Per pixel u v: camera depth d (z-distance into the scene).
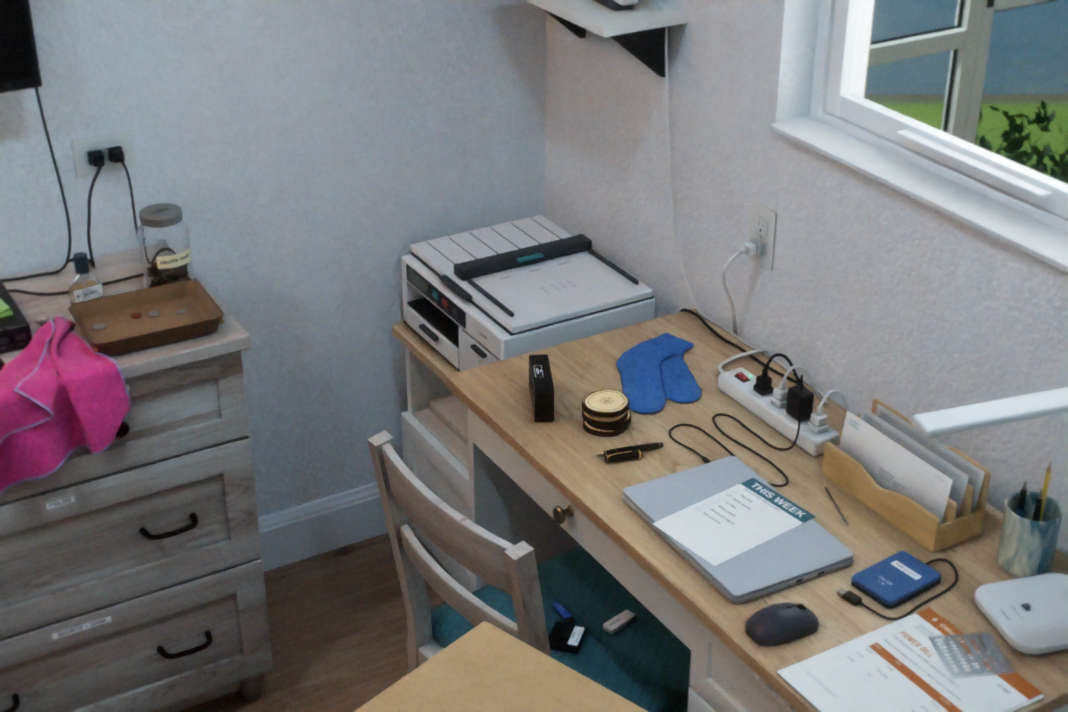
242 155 3.115
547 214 3.554
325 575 3.551
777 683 2.091
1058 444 2.322
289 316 3.328
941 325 2.484
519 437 2.640
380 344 3.480
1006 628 2.155
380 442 2.454
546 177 3.515
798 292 2.794
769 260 2.838
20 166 2.894
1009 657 2.128
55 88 2.866
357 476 3.604
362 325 3.434
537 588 2.231
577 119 3.332
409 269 3.281
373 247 3.364
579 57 3.262
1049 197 2.330
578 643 2.610
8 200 2.909
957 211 2.375
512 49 3.333
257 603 3.025
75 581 2.801
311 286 3.325
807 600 2.240
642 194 3.175
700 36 2.867
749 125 2.801
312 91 3.134
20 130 2.866
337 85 3.157
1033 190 2.326
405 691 1.810
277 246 3.242
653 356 2.865
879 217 2.552
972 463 2.356
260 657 3.086
